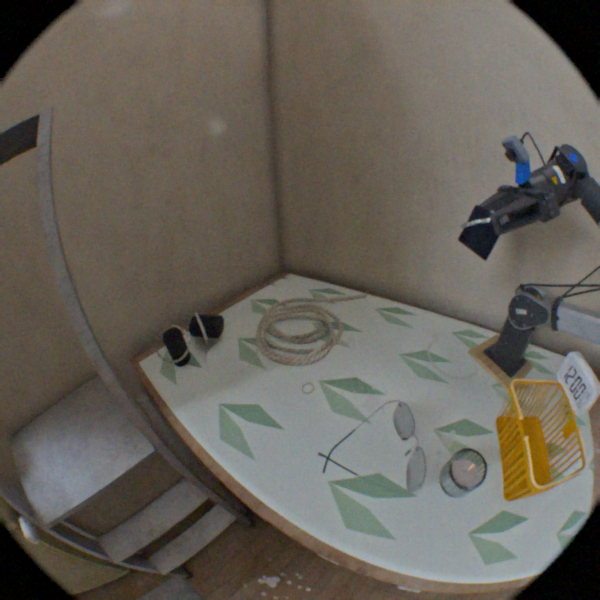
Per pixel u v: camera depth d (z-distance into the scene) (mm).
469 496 147
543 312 203
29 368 210
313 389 339
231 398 334
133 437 293
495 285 393
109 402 323
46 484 124
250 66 426
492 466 167
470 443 212
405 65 289
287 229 722
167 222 436
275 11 324
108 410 310
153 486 505
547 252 269
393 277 568
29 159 132
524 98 146
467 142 309
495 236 214
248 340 463
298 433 278
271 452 253
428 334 436
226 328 503
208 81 365
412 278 534
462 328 438
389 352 404
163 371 382
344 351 418
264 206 662
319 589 359
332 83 415
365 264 605
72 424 251
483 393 278
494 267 382
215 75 369
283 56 429
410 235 494
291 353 423
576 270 213
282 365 396
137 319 430
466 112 273
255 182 606
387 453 235
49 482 132
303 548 539
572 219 188
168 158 384
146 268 424
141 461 269
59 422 237
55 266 162
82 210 272
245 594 330
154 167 367
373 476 211
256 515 676
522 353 271
